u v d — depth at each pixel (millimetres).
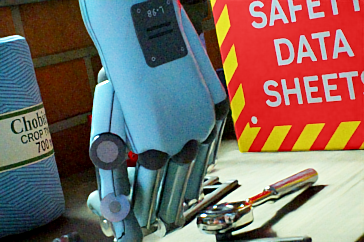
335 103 891
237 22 961
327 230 616
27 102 783
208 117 554
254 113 973
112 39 528
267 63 943
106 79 541
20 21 1073
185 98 544
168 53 540
